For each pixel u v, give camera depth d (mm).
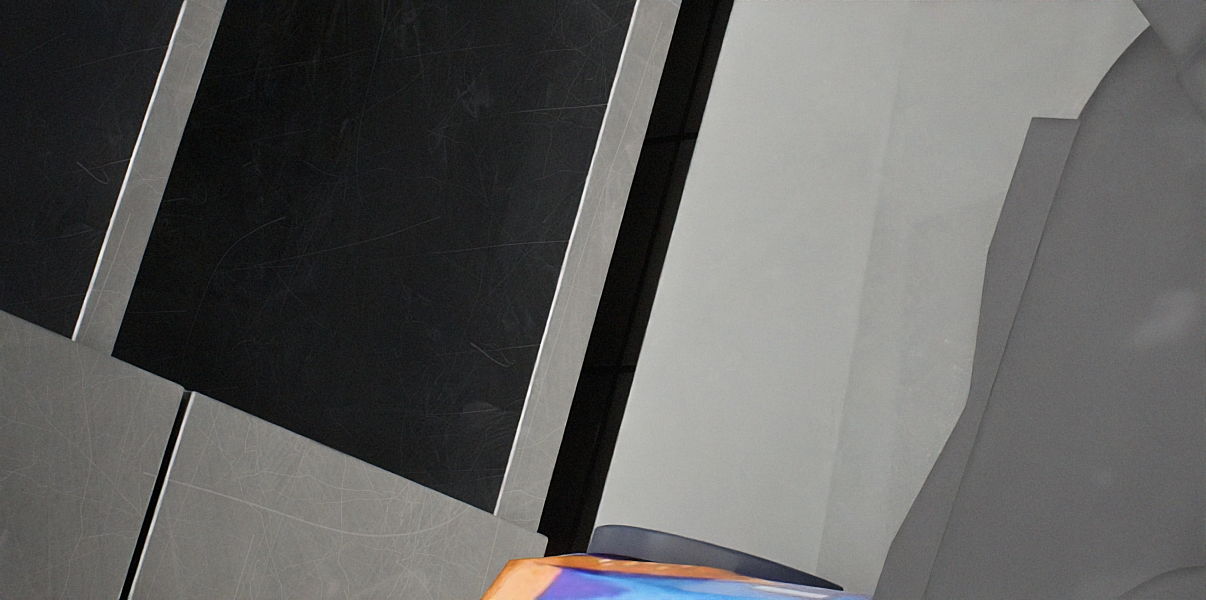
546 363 1906
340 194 2195
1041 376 132
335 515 1755
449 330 1999
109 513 1647
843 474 551
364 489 1771
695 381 598
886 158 581
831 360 568
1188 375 125
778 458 568
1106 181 134
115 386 1657
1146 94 134
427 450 1958
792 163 604
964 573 130
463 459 1920
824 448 559
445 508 1813
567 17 2050
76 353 1641
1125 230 132
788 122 611
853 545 541
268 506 1722
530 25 2084
